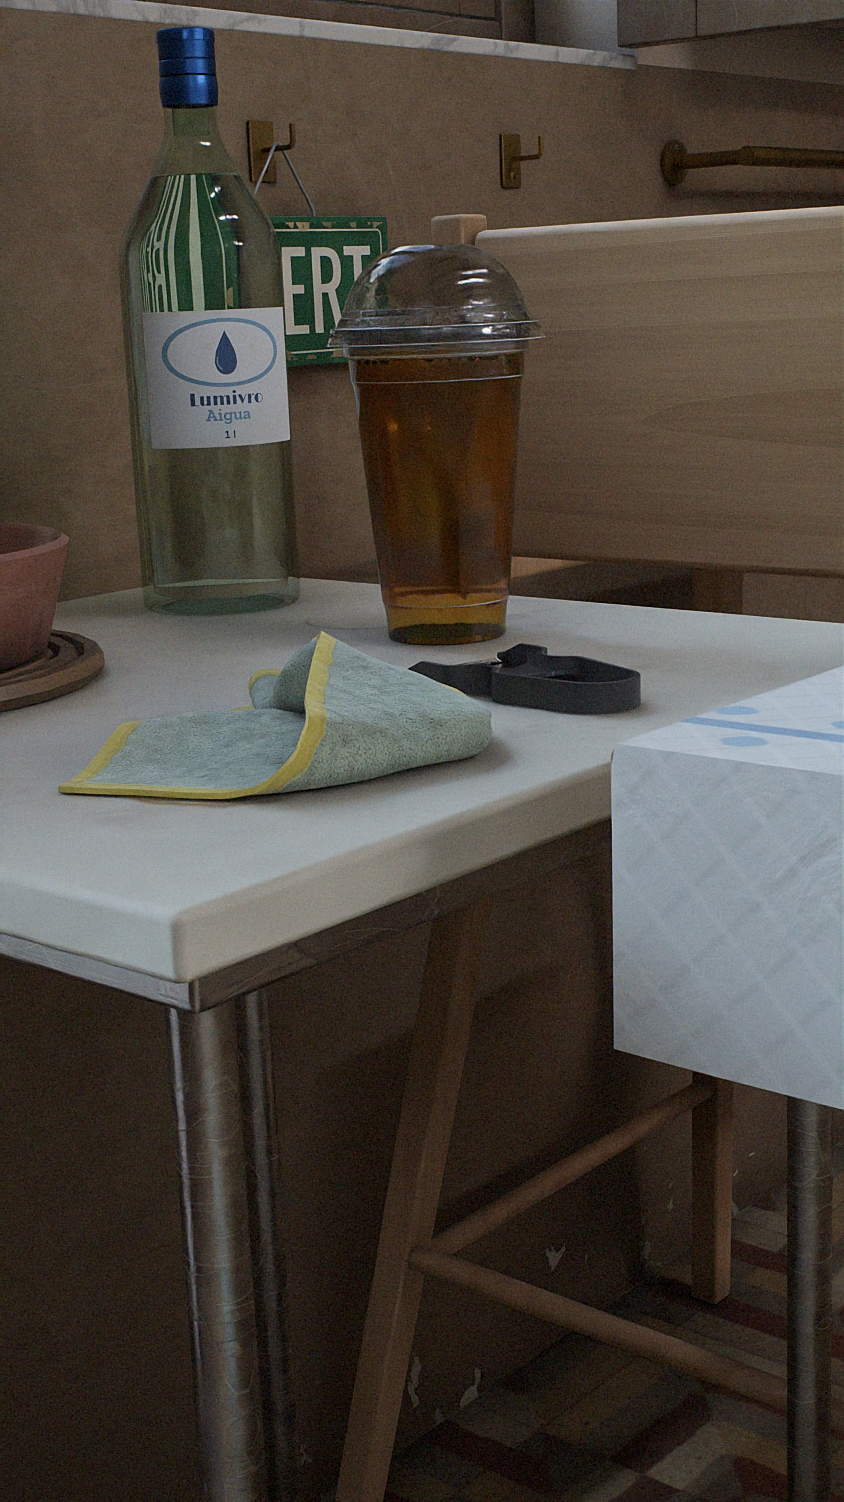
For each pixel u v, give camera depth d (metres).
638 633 0.941
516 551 1.222
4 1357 1.214
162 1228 1.306
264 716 0.723
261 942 0.565
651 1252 1.786
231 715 0.722
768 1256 1.814
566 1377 1.628
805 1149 0.946
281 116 1.268
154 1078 1.284
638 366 1.136
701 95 1.627
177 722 0.714
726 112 1.659
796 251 1.055
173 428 1.024
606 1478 1.487
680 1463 1.502
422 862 0.617
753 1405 1.576
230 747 0.702
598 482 1.171
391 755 0.672
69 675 0.849
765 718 0.602
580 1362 1.649
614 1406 1.582
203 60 1.011
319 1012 1.400
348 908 0.592
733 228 1.077
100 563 1.198
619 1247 1.743
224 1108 0.625
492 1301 1.605
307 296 1.278
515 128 1.449
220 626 1.014
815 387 1.064
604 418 1.158
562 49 1.481
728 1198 1.703
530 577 1.528
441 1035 1.307
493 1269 1.600
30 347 1.138
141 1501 1.321
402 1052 1.477
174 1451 1.340
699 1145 1.678
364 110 1.326
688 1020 0.575
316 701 0.678
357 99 1.319
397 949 1.458
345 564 1.365
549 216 1.492
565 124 1.494
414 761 0.678
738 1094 1.873
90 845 0.611
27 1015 1.196
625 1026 0.592
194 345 1.012
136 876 0.576
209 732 0.712
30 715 0.811
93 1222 1.258
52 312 1.148
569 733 0.737
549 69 1.471
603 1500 1.460
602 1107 1.695
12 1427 1.226
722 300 1.091
